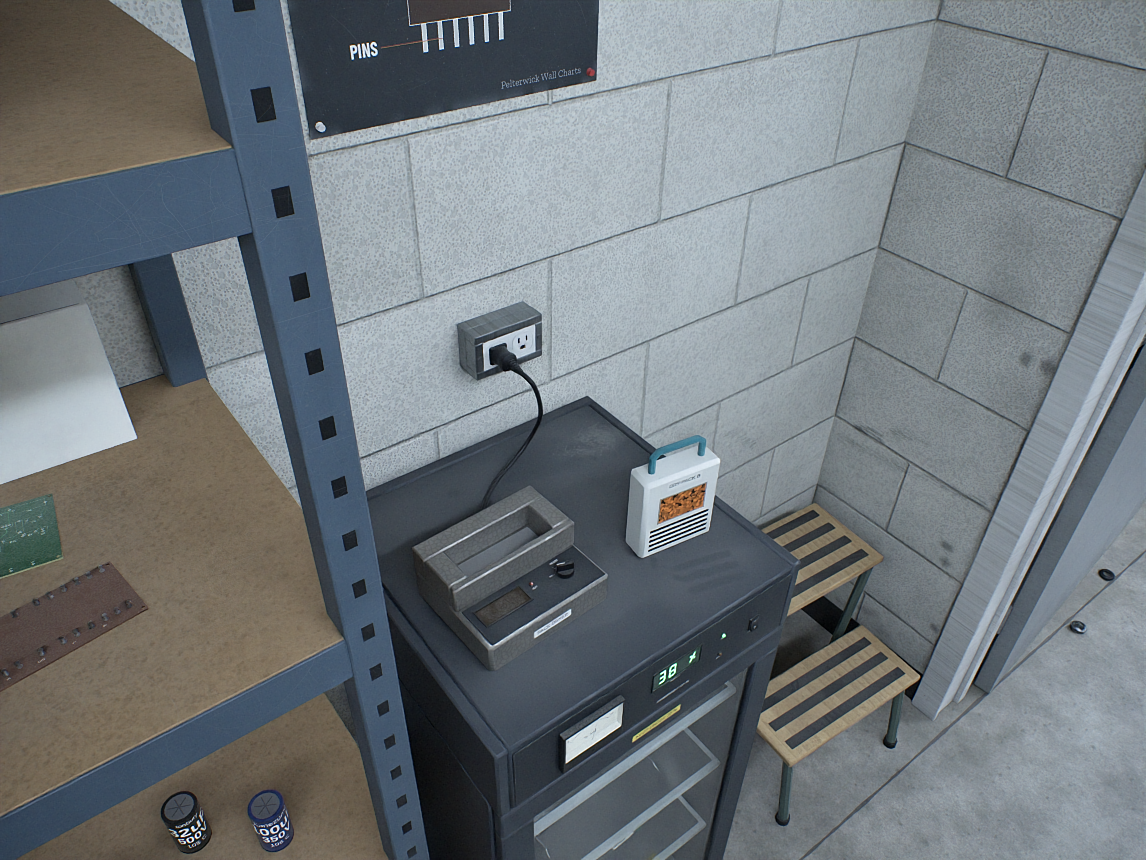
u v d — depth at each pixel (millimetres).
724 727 1375
